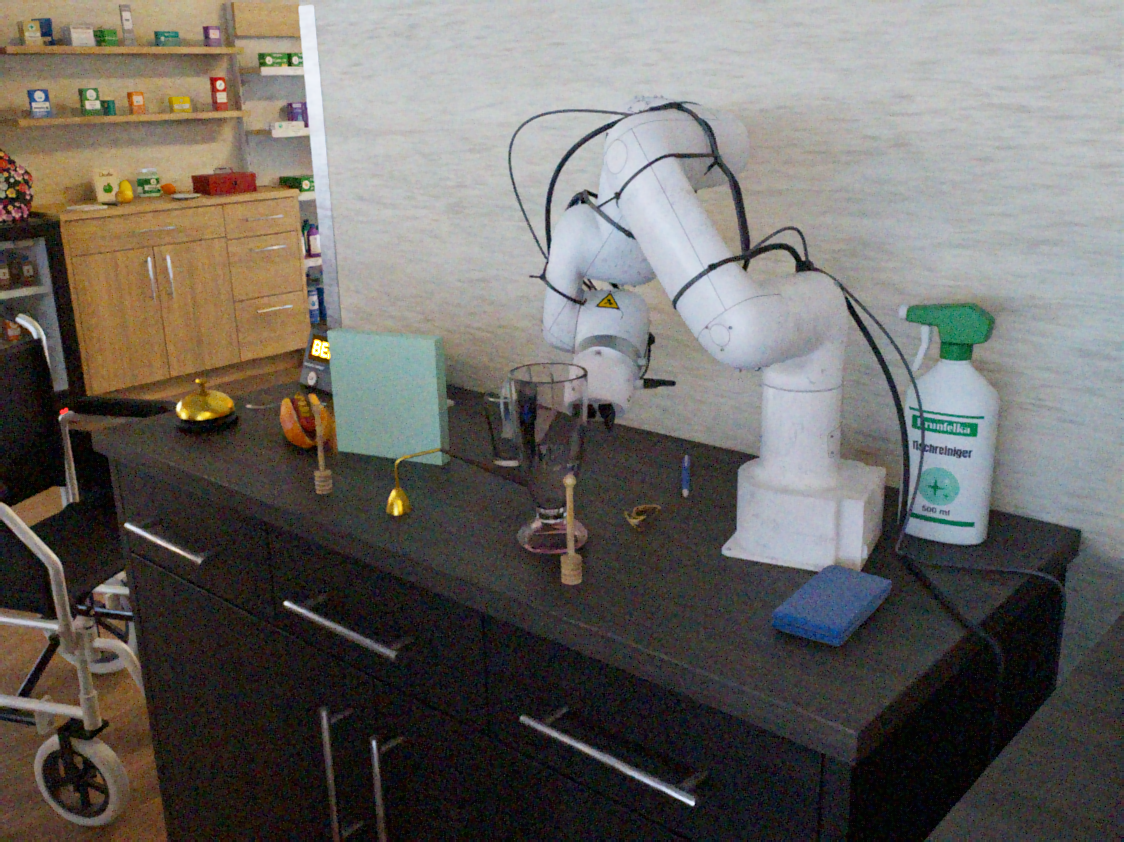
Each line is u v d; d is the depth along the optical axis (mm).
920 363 1126
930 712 951
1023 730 813
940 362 1109
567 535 1062
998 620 1012
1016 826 710
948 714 987
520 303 1652
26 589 2001
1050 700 850
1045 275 1131
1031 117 1104
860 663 912
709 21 1324
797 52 1257
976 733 1055
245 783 1567
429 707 1213
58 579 1962
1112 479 1134
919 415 1119
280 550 1347
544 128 1539
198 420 1587
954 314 1088
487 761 1162
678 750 967
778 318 992
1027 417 1178
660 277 1037
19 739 2456
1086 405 1134
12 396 2382
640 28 1392
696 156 1039
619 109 1167
